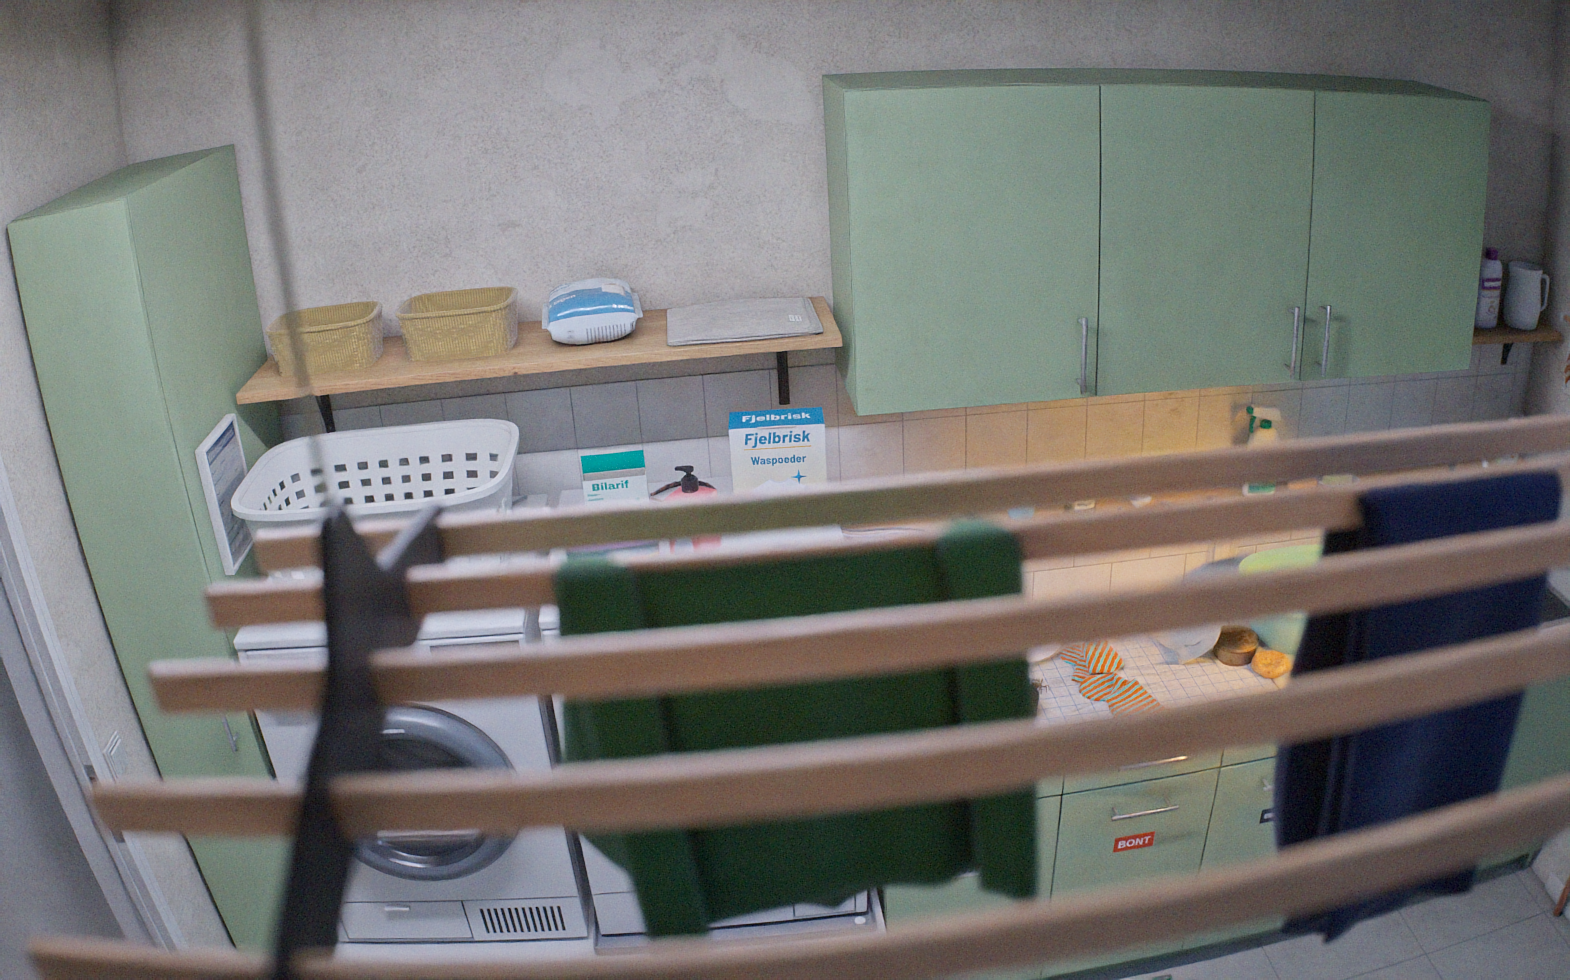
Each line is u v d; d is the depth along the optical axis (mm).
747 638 537
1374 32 2516
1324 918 762
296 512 2144
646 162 2520
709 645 536
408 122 2431
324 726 454
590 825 459
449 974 372
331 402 2660
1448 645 667
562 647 535
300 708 531
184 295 2110
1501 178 2687
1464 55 2549
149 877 2172
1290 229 2351
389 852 2370
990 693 631
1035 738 463
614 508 705
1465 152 2308
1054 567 2846
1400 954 2725
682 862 644
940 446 2838
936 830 669
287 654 2190
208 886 2473
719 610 616
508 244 2561
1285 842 768
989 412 2816
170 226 2044
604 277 2612
